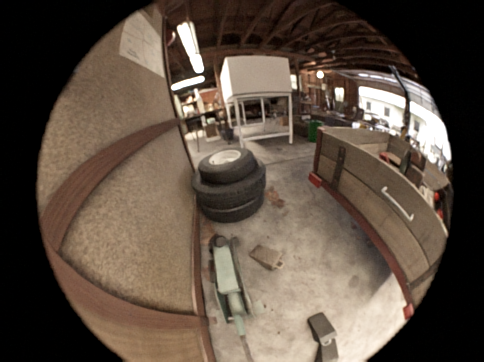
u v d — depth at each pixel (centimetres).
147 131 41.0
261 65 122.0
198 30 142.8
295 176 129.1
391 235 21.5
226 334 34.2
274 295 49.7
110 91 15.6
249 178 77.3
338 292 40.9
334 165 48.1
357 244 58.6
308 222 82.5
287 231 80.2
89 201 13.2
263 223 88.7
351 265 49.9
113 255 16.3
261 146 213.4
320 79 471.8
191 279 50.6
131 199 29.7
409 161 32.8
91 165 13.6
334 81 454.8
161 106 58.4
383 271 35.5
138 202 33.0
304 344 23.4
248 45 210.5
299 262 61.8
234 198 74.3
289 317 38.5
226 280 47.6
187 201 83.5
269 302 47.1
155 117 51.2
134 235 26.9
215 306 47.4
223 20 76.5
